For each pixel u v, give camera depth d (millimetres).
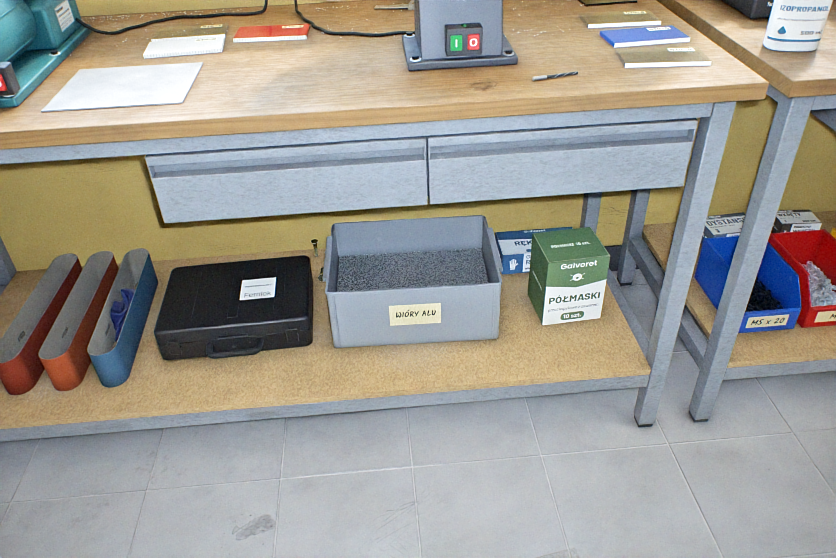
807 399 1729
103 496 1565
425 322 1610
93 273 1840
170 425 1534
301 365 1603
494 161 1208
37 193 1879
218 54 1342
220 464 1627
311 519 1498
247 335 1601
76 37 1408
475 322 1618
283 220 1994
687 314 1732
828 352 1579
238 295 1679
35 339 1591
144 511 1529
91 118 1105
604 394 1767
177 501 1547
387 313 1589
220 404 1512
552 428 1682
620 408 1726
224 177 1183
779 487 1524
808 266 1798
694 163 1269
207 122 1091
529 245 1859
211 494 1560
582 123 1181
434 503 1521
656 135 1230
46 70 1264
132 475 1610
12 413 1511
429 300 1572
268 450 1656
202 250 2031
